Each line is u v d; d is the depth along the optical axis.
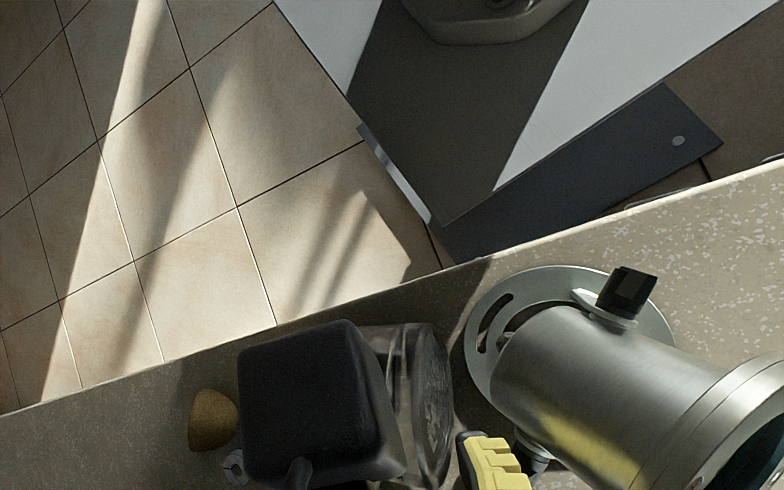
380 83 0.411
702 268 0.212
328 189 1.258
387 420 0.070
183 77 1.506
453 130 0.381
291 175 1.316
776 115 0.801
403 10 0.396
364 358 0.070
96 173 1.766
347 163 1.224
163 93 1.557
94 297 1.821
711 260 0.210
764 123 0.809
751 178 0.202
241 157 1.404
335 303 1.269
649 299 0.223
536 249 0.247
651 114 0.879
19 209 2.060
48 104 1.899
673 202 0.216
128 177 1.674
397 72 0.402
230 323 1.468
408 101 0.399
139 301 1.685
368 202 1.200
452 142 0.382
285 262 1.345
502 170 0.364
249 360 0.077
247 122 1.384
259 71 1.351
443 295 0.274
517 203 1.008
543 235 0.986
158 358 1.651
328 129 1.247
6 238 2.133
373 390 0.068
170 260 1.589
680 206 0.215
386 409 0.074
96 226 1.786
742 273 0.205
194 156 1.502
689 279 0.215
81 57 1.770
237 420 0.346
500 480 0.157
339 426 0.064
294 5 0.450
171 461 0.405
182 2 1.488
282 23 1.300
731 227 0.206
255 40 1.351
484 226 1.046
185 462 0.396
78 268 1.863
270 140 1.346
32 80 1.947
